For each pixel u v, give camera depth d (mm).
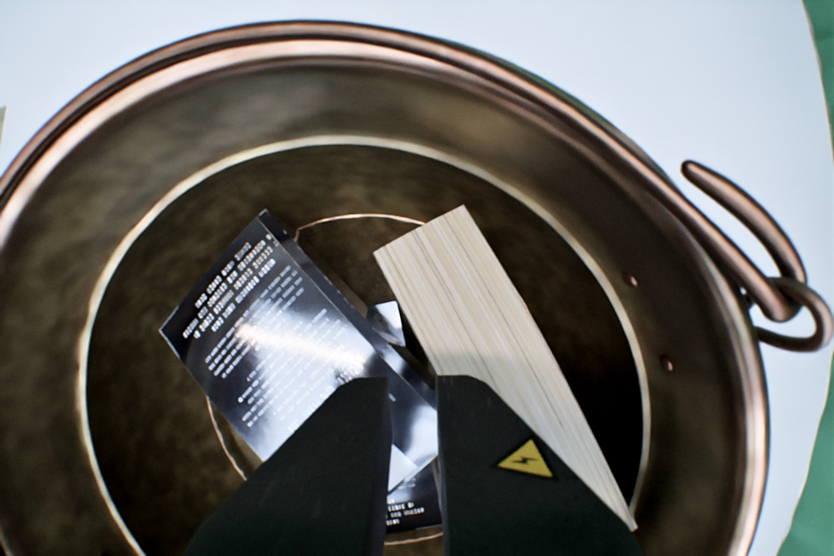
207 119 90
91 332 132
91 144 69
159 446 201
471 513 56
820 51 240
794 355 271
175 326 180
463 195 196
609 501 121
